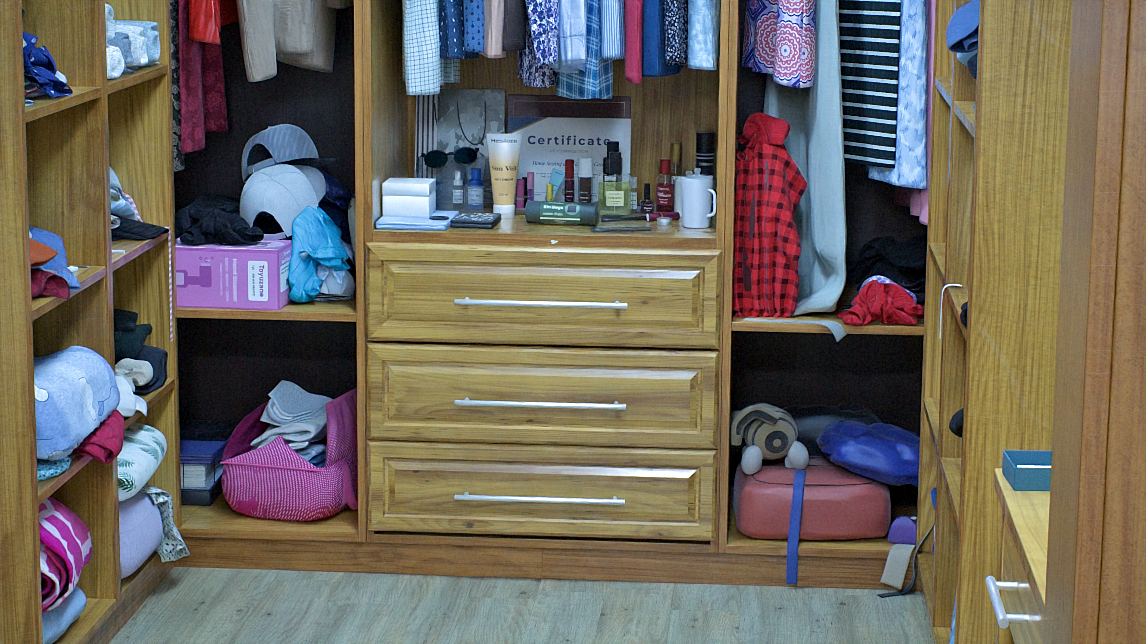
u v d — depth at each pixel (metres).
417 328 5.373
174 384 5.458
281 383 5.750
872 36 5.376
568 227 5.433
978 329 4.201
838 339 5.311
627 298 5.322
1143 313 1.789
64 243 4.861
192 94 5.448
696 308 5.318
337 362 5.980
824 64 5.333
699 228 5.436
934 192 5.244
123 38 5.050
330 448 5.541
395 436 5.423
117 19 5.320
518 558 5.494
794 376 5.893
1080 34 1.870
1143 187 1.772
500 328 5.358
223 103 5.729
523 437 5.399
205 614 5.218
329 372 5.987
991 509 4.258
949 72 5.194
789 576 5.421
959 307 4.492
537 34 5.265
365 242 5.368
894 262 5.585
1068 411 1.889
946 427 4.780
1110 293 1.789
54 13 4.776
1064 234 1.940
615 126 5.791
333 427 5.555
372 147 5.336
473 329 5.363
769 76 5.598
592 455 5.394
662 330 5.334
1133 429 1.806
